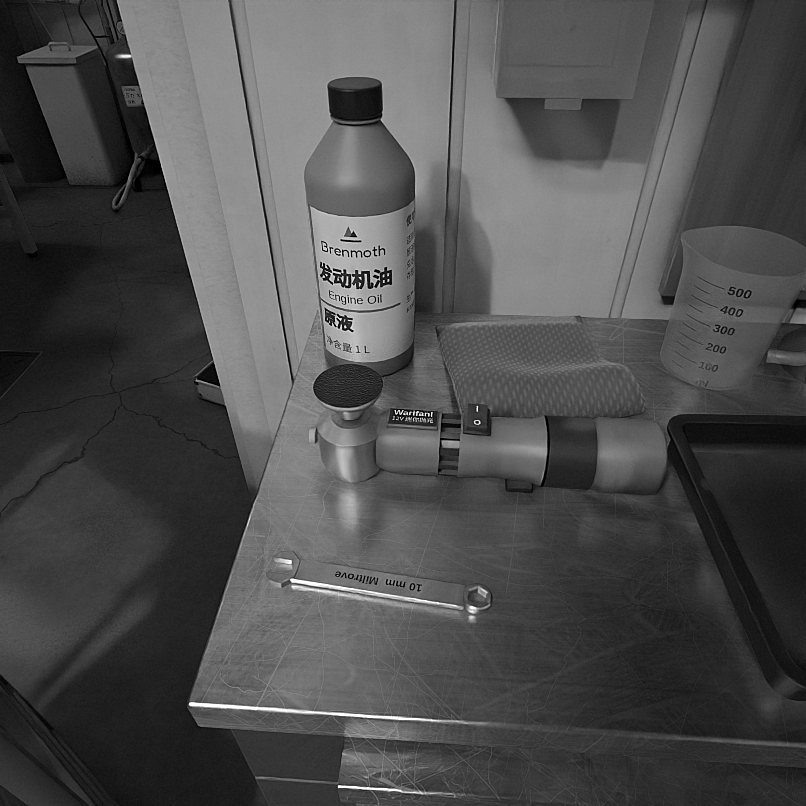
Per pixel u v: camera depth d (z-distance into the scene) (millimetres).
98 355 2073
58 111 3044
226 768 1089
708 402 511
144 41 539
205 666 338
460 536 406
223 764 1094
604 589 374
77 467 1666
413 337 546
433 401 514
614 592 373
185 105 573
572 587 375
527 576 382
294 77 532
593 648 345
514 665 338
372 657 342
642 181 572
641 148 553
